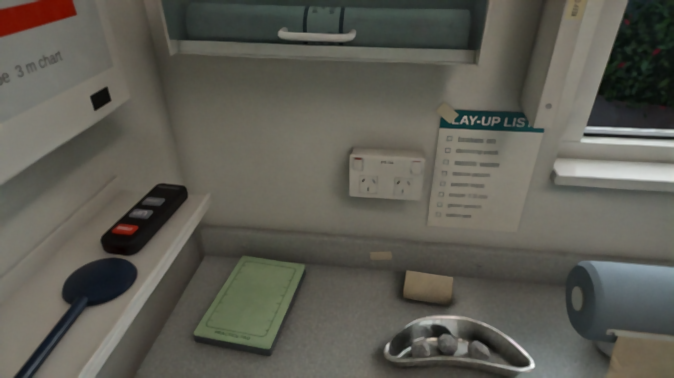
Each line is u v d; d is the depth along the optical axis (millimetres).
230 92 676
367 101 657
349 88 650
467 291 757
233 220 805
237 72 658
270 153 723
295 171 735
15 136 361
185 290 757
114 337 386
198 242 843
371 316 709
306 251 800
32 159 379
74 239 498
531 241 751
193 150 738
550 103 545
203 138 723
